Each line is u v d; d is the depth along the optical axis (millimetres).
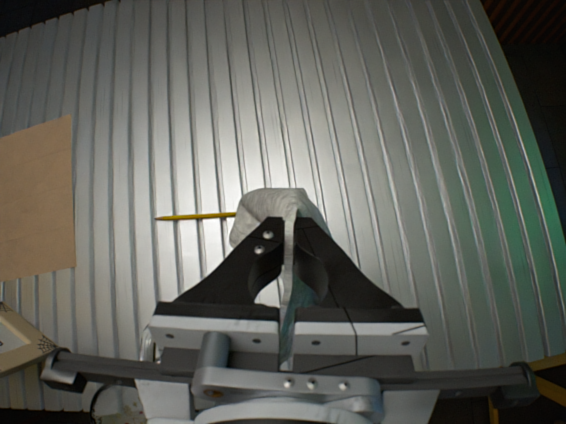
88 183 520
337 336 96
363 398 81
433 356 416
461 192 457
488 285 433
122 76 557
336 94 508
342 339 97
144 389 100
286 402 75
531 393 91
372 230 459
